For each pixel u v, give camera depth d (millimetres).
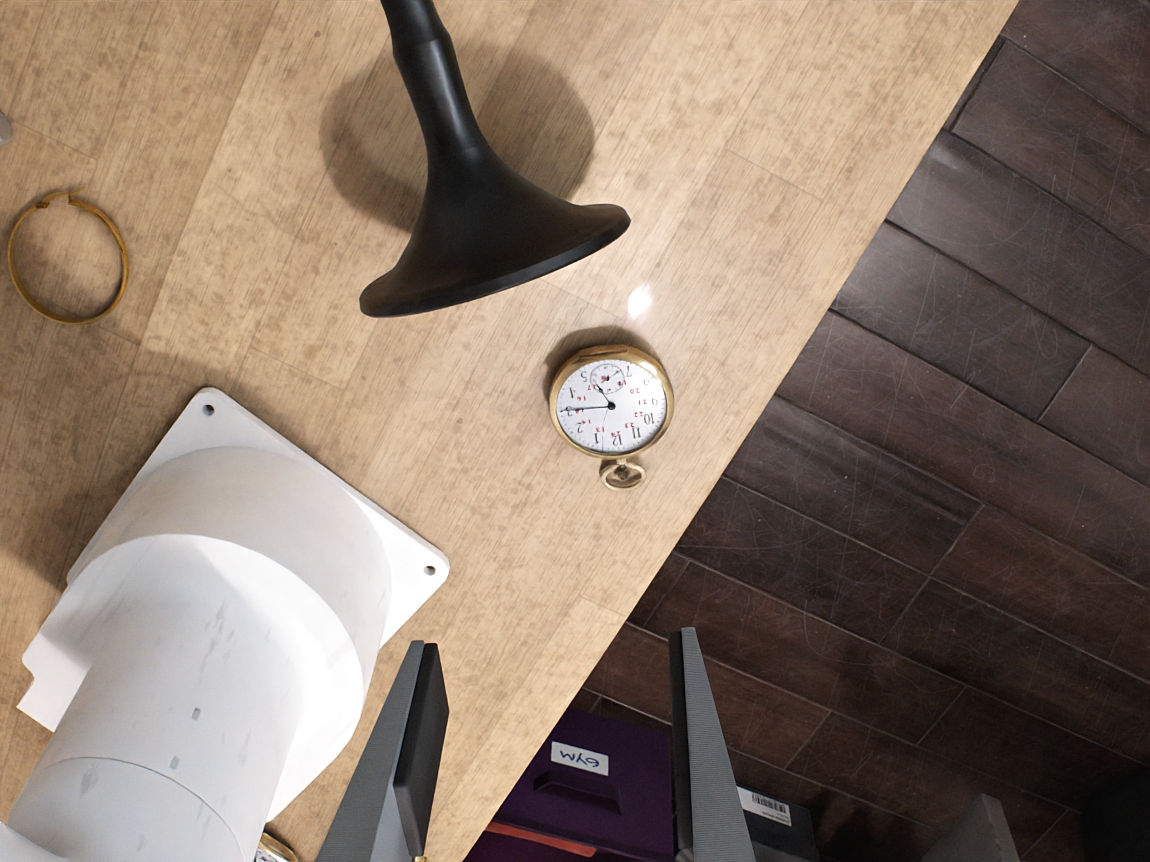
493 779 583
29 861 307
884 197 452
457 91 394
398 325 481
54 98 443
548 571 529
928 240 1427
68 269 474
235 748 393
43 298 480
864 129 441
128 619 436
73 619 458
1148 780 1746
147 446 508
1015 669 1699
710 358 483
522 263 375
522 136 447
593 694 1734
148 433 506
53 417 504
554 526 519
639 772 1667
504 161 408
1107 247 1421
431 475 510
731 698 1731
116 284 476
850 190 451
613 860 1827
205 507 456
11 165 455
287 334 484
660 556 524
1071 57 1322
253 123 446
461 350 485
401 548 520
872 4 420
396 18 384
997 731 1751
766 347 480
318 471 505
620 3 424
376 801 152
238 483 474
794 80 434
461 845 604
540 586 532
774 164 448
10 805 609
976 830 1769
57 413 503
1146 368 1488
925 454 1552
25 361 492
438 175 399
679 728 163
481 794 587
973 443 1543
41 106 444
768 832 1728
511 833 1778
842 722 1747
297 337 484
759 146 445
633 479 508
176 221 464
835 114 439
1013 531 1599
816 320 475
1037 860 1872
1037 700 1724
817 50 429
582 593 533
